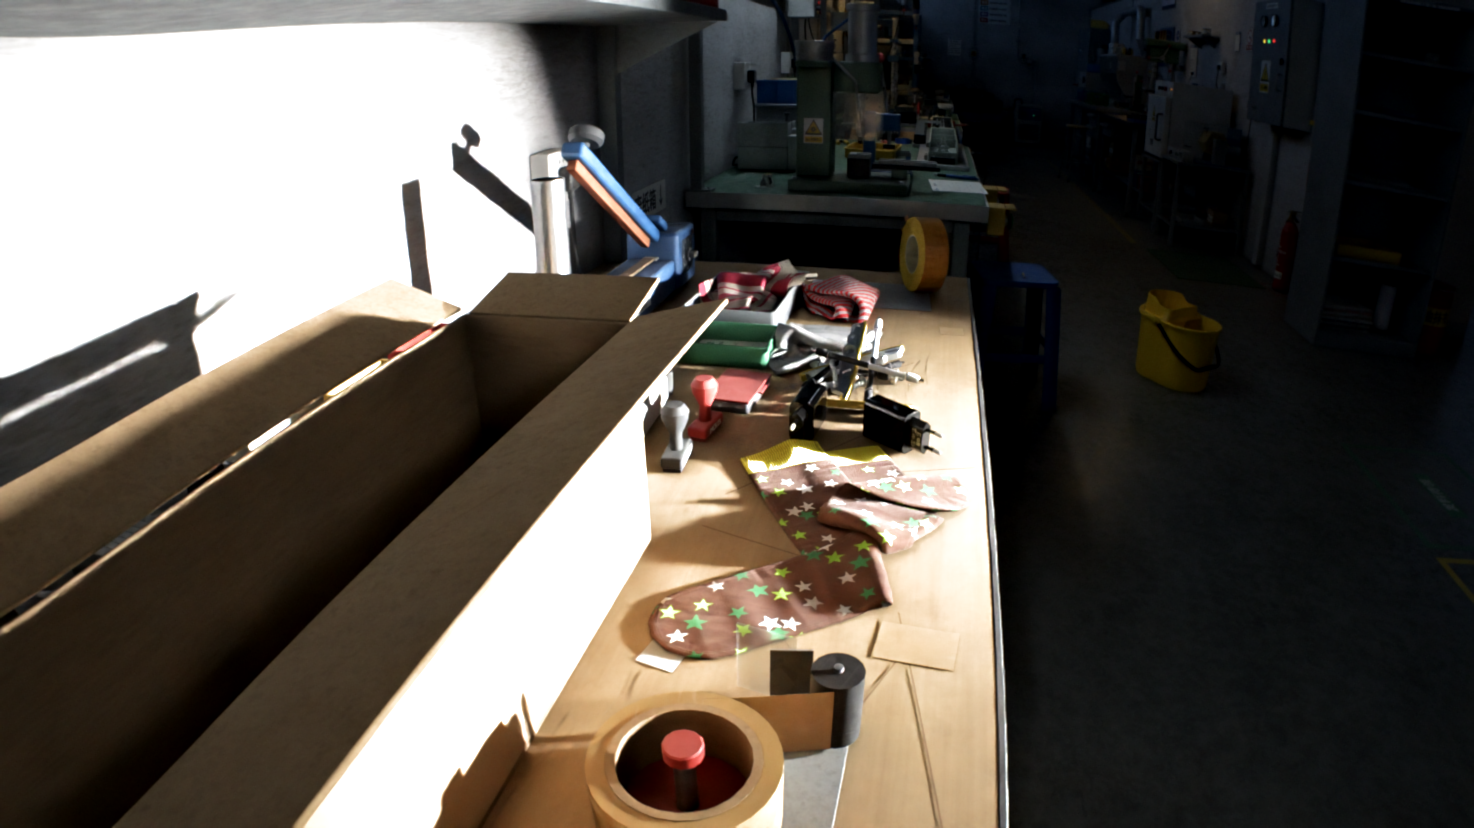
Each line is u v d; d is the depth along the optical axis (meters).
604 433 0.379
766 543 0.675
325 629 0.262
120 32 0.459
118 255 0.523
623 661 0.540
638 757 0.427
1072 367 3.120
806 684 0.484
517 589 0.441
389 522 0.543
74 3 0.323
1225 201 5.479
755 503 0.734
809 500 0.733
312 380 0.473
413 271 0.953
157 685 0.333
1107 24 9.366
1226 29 5.375
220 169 0.619
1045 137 11.876
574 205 1.397
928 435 0.808
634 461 0.620
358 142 0.811
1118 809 1.227
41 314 0.460
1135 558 1.919
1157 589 1.798
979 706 0.499
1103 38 9.249
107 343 0.522
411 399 0.560
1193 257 5.043
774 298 1.229
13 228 0.430
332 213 0.788
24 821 0.259
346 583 0.496
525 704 0.456
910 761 0.458
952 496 0.736
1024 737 1.402
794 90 2.447
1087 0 10.851
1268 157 4.626
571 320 0.607
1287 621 1.649
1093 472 2.332
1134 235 5.628
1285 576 1.810
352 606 0.274
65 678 0.280
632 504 0.623
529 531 0.301
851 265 3.682
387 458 0.536
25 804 0.259
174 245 0.580
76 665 0.286
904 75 5.353
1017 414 2.709
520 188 1.198
